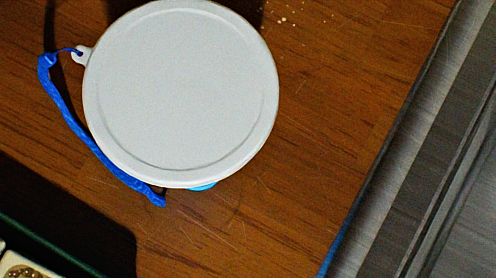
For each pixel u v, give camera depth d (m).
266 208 0.686
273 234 0.683
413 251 0.680
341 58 0.707
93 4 0.713
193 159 0.598
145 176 0.595
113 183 0.689
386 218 0.683
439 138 0.694
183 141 0.600
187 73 0.608
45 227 0.683
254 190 0.689
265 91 0.605
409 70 0.705
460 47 0.705
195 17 0.614
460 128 0.695
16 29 0.710
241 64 0.609
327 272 0.674
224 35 0.612
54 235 0.682
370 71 0.705
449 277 0.819
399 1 0.715
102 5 0.713
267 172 0.691
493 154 0.839
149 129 0.601
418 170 0.689
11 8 0.713
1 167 0.691
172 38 0.612
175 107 0.604
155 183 0.597
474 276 0.820
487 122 0.769
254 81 0.607
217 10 0.615
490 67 0.703
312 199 0.688
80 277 0.674
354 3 0.714
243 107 0.604
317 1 0.715
